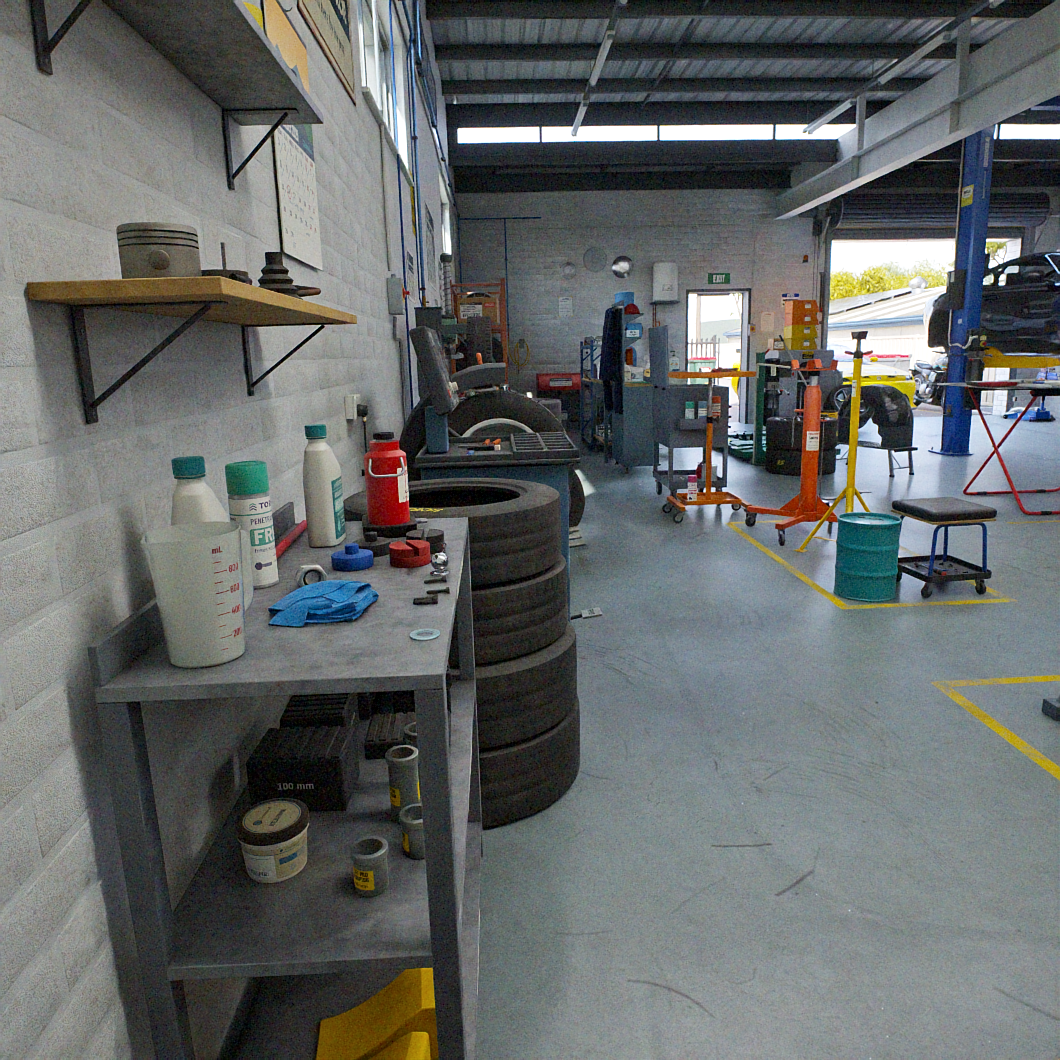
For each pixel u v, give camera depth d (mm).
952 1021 1418
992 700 2704
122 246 875
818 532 5237
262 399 1700
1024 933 1625
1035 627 3384
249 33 1141
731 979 1535
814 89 9288
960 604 3713
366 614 1128
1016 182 12133
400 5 4838
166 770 1150
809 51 8264
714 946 1623
